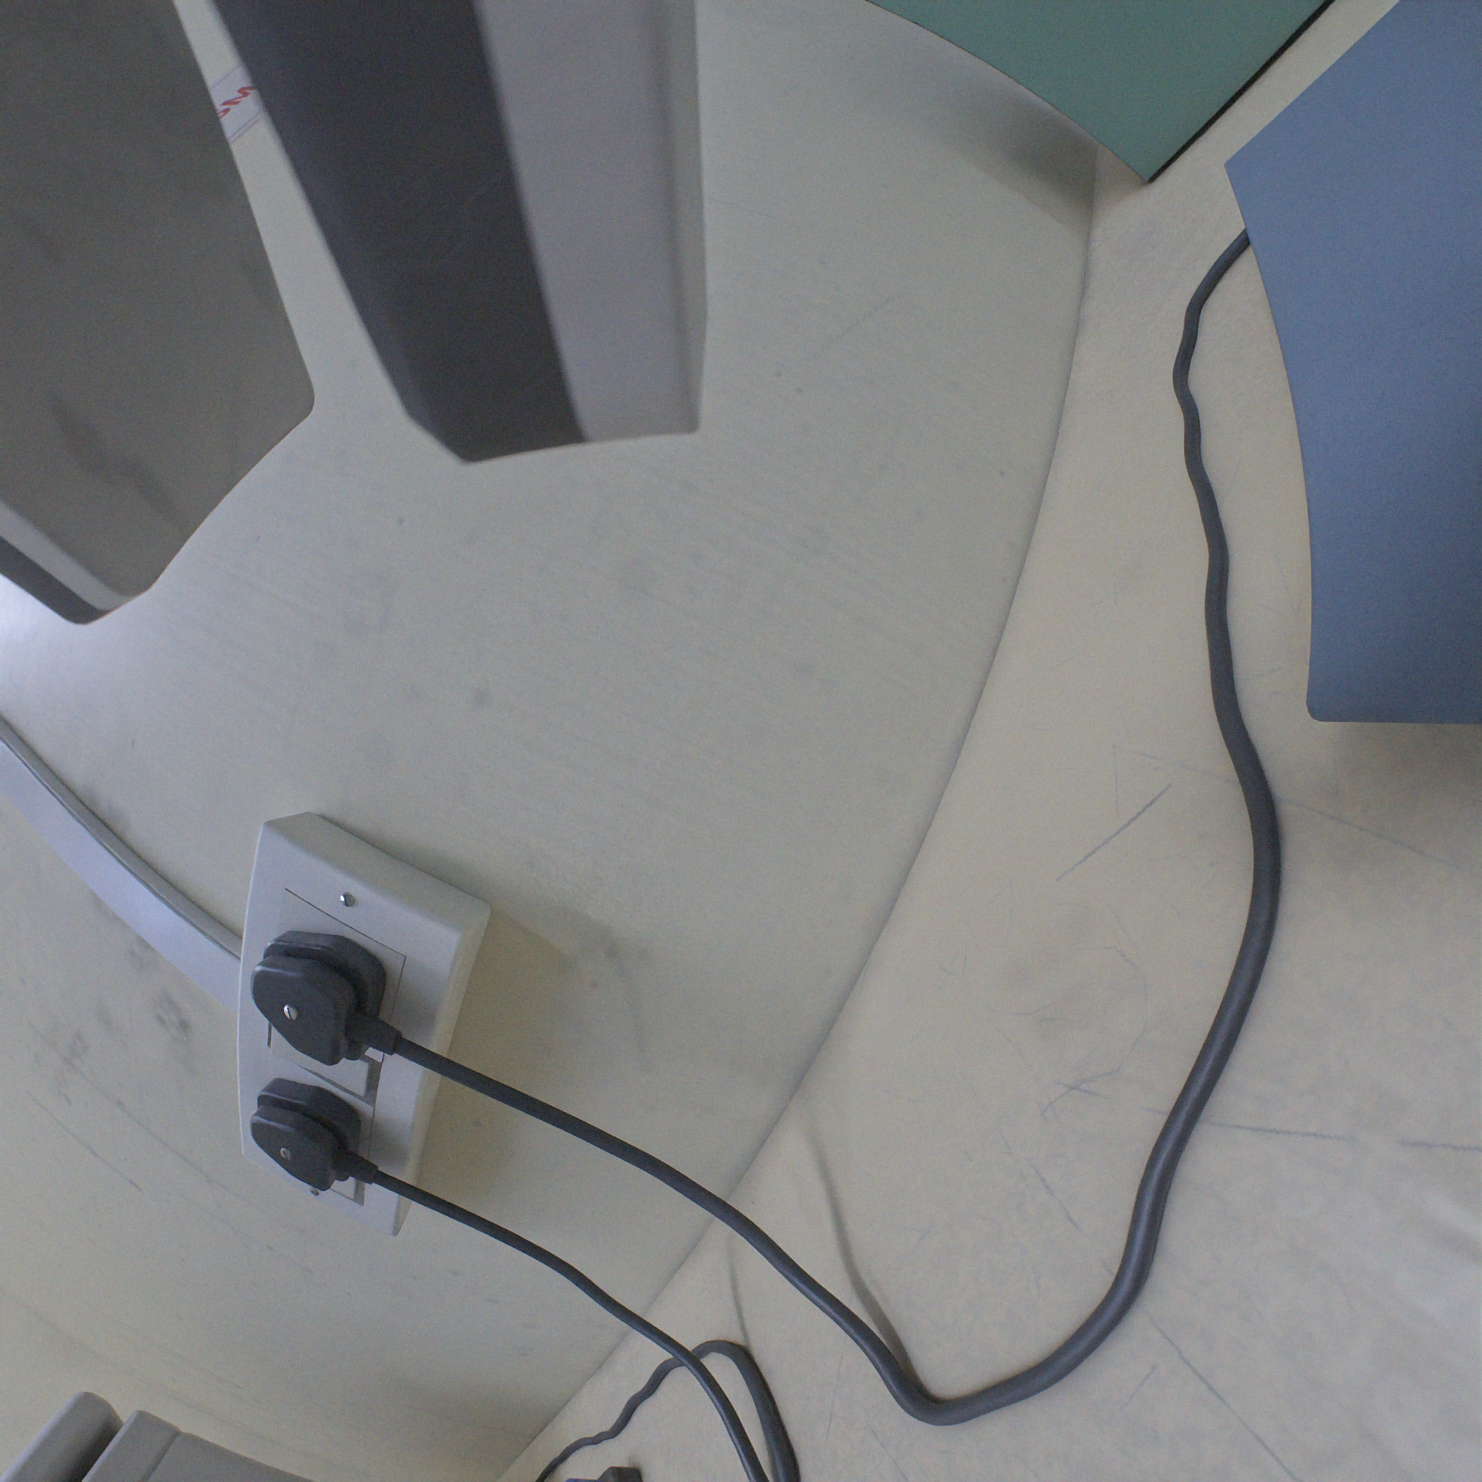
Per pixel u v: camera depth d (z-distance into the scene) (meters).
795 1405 0.084
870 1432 0.061
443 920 0.139
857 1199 0.128
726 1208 0.121
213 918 0.144
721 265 0.162
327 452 0.140
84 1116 0.115
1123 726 0.117
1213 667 0.087
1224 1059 0.056
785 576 0.180
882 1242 0.108
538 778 0.170
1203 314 0.096
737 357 0.169
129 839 0.130
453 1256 0.175
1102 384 0.163
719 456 0.172
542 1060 0.178
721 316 0.165
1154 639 0.114
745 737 0.182
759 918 0.189
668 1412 0.120
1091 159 0.200
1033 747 0.153
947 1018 0.138
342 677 0.152
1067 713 0.142
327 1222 0.160
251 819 0.147
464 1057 0.171
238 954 0.139
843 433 0.180
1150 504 0.124
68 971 0.117
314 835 0.138
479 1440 0.188
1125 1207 0.059
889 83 0.158
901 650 0.191
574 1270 0.130
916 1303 0.084
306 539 0.143
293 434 0.134
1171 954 0.080
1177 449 0.113
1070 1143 0.080
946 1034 0.135
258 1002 0.104
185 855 0.140
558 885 0.174
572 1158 0.183
